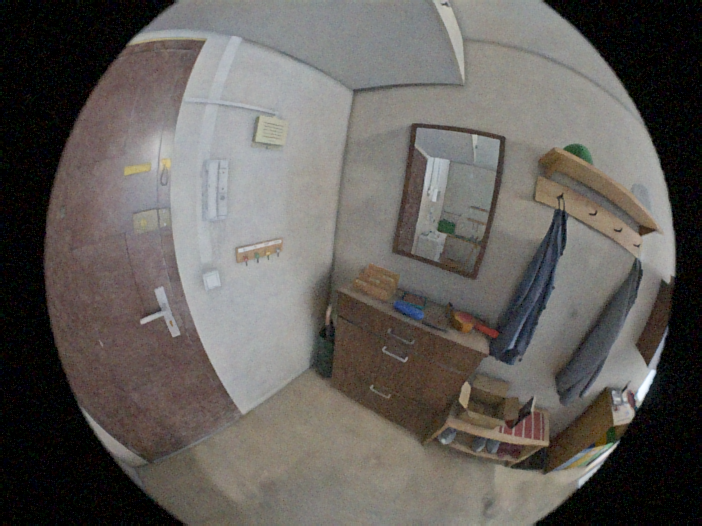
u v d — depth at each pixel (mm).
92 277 178
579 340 530
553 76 286
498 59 443
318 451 842
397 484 634
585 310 509
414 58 516
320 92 779
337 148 1055
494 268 810
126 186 264
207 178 522
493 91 556
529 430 544
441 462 761
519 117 537
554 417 579
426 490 561
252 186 717
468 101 652
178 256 519
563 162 398
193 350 626
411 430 1007
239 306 827
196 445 540
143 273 396
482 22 273
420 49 440
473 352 684
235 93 462
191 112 364
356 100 969
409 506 455
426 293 1046
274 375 1166
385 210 1068
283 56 510
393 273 1067
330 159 1043
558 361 618
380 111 917
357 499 526
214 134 484
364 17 292
